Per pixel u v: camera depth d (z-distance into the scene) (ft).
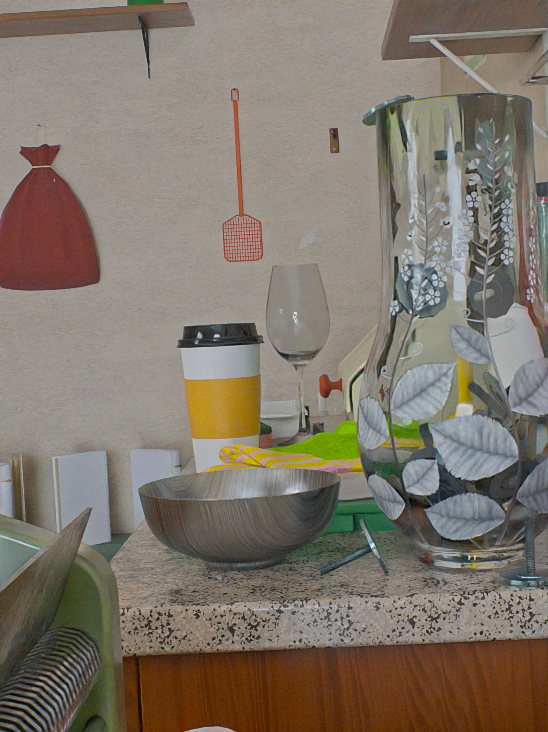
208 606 2.341
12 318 9.908
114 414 9.919
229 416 4.094
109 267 9.862
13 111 9.826
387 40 5.496
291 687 2.377
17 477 9.188
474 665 2.363
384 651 2.367
